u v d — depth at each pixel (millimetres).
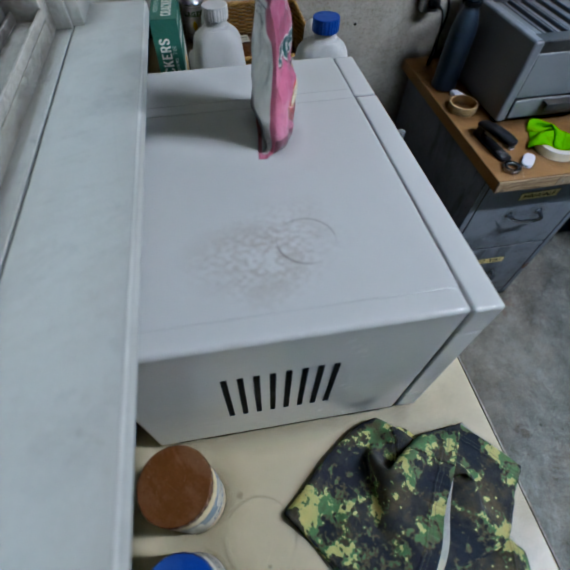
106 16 544
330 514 464
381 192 400
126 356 245
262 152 441
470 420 530
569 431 1362
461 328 345
